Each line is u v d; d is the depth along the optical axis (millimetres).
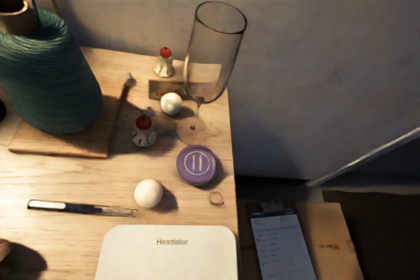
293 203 939
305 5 399
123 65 436
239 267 295
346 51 490
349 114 703
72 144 320
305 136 823
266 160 1013
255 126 756
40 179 300
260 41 463
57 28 225
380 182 1488
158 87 384
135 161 341
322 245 875
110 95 377
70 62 236
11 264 249
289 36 454
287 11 409
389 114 707
